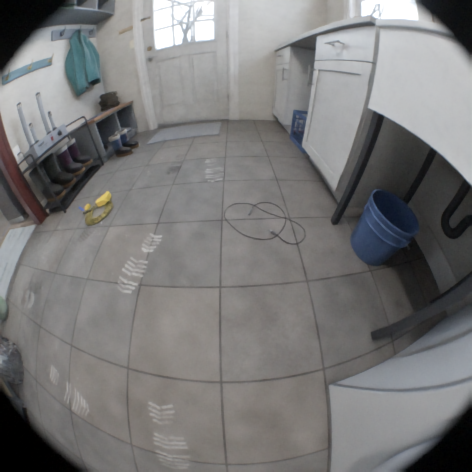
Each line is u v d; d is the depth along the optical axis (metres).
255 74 1.406
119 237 0.688
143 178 1.005
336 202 0.843
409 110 0.217
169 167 1.076
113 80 1.163
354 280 0.557
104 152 1.195
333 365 0.375
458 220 0.366
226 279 0.577
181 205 0.819
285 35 1.009
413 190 0.566
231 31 0.981
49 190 0.709
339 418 0.216
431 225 0.555
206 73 1.368
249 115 1.799
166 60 1.169
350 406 0.203
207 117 1.787
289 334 0.454
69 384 0.232
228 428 0.264
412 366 0.169
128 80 1.231
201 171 1.022
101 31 0.544
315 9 0.657
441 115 0.130
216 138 1.398
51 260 0.572
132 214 0.785
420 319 0.235
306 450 0.188
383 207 0.601
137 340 0.420
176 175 1.004
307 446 0.199
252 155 1.160
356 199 0.775
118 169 1.133
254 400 0.327
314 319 0.479
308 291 0.543
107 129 1.322
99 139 1.085
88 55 0.592
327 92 0.629
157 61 1.149
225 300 0.529
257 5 0.711
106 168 1.179
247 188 0.902
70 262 0.581
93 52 0.642
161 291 0.539
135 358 0.380
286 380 0.362
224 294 0.542
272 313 0.500
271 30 0.972
